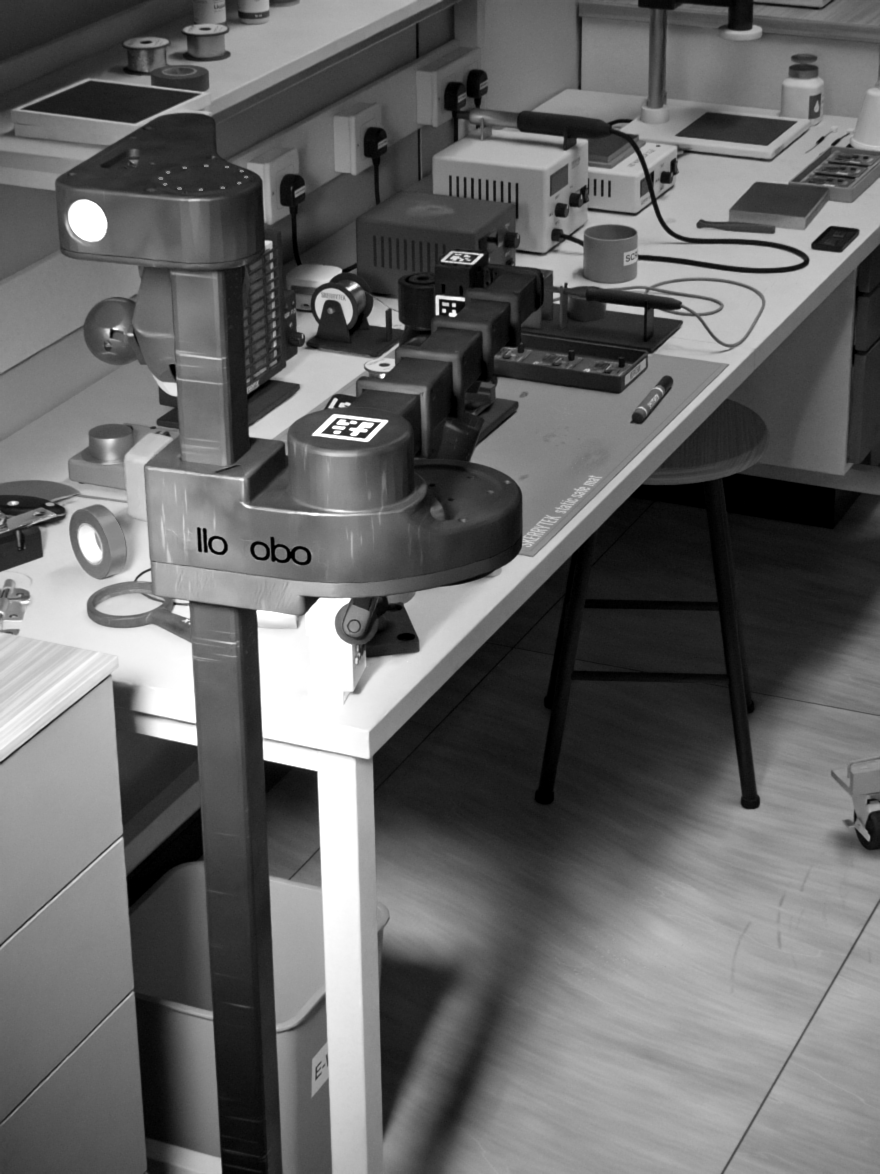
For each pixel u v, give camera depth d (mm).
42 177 2711
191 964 3074
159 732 2575
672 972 3442
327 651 2454
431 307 2315
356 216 3859
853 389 3956
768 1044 3294
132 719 2583
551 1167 3076
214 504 1791
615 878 3653
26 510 2849
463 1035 3318
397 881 3651
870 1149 3101
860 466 4507
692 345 3352
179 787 3526
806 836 3751
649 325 3338
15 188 3033
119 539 2700
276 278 3144
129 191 1719
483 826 3784
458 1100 3195
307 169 3652
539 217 3660
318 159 3678
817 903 3590
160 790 3594
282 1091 2788
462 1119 3161
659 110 4223
